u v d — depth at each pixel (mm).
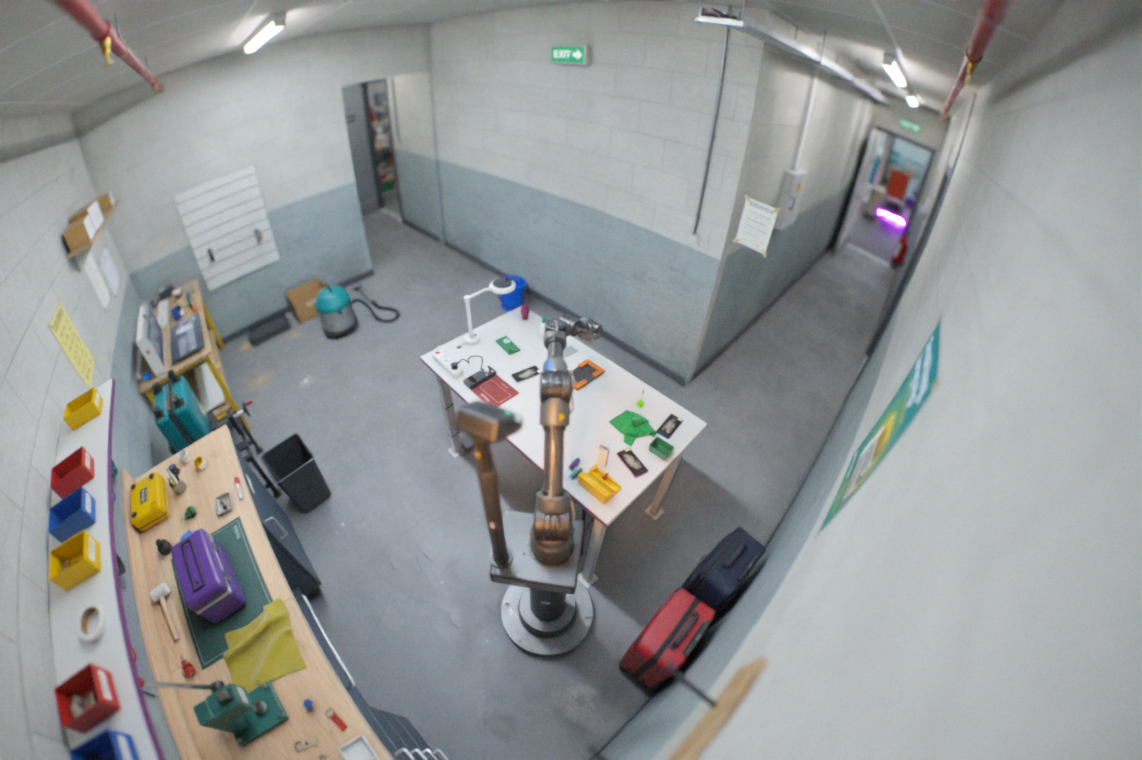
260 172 3145
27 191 947
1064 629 98
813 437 2966
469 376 2138
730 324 3490
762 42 1692
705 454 2857
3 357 676
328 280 4272
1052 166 319
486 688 1734
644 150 2612
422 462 2756
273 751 802
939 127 4009
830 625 495
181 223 2805
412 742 1238
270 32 1594
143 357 2275
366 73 3322
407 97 4303
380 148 5877
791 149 2656
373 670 1743
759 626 935
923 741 152
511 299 3999
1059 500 161
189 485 1472
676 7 1891
